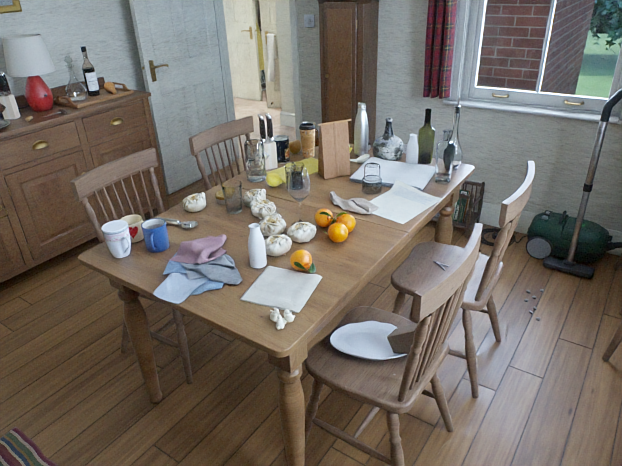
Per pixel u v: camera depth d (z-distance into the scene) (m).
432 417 2.004
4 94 2.806
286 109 5.548
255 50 6.323
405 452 1.869
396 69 3.327
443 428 1.956
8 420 2.083
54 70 2.945
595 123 2.786
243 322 1.390
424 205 1.987
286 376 1.453
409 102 3.371
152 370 2.043
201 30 3.948
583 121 2.817
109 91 3.296
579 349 2.307
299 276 1.570
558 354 2.285
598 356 2.263
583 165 2.911
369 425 1.983
